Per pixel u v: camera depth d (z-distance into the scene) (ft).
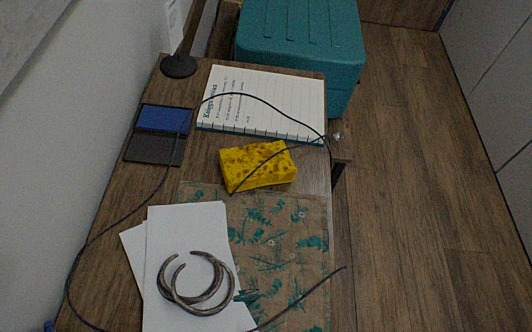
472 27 6.524
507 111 5.383
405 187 5.201
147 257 1.416
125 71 1.795
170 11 1.811
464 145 5.844
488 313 4.237
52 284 1.315
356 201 4.964
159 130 1.797
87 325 1.280
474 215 5.045
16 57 0.900
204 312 1.283
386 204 4.990
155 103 1.960
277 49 2.868
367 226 4.751
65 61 1.228
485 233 4.889
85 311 1.312
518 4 5.413
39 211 1.176
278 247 1.540
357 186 5.117
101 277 1.389
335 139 3.284
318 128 1.917
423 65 7.029
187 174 1.711
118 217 1.544
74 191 1.403
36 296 1.218
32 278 1.181
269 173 1.647
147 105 1.896
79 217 1.472
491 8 6.041
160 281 1.334
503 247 4.791
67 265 1.414
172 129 1.817
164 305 1.314
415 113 6.169
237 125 1.867
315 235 1.593
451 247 4.703
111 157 1.745
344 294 4.183
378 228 4.751
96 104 1.509
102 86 1.547
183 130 1.821
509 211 5.155
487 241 4.818
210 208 1.581
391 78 6.668
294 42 2.950
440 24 7.655
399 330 4.010
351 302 4.137
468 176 5.460
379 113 6.065
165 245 1.456
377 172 5.307
